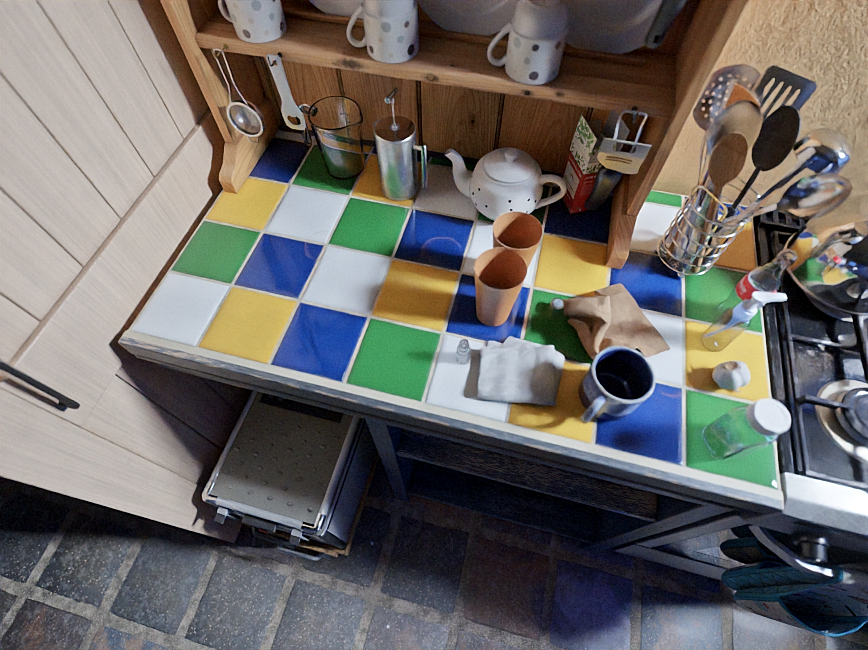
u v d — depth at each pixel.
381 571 1.475
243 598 1.439
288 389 0.802
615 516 1.239
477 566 1.479
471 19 0.774
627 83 0.728
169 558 1.495
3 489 1.606
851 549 0.755
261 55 0.803
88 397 0.823
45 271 0.708
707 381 0.784
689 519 0.899
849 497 0.690
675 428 0.744
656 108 0.707
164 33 0.825
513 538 1.520
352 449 1.296
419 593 1.443
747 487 0.698
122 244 0.822
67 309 0.746
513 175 0.865
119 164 0.794
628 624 1.399
